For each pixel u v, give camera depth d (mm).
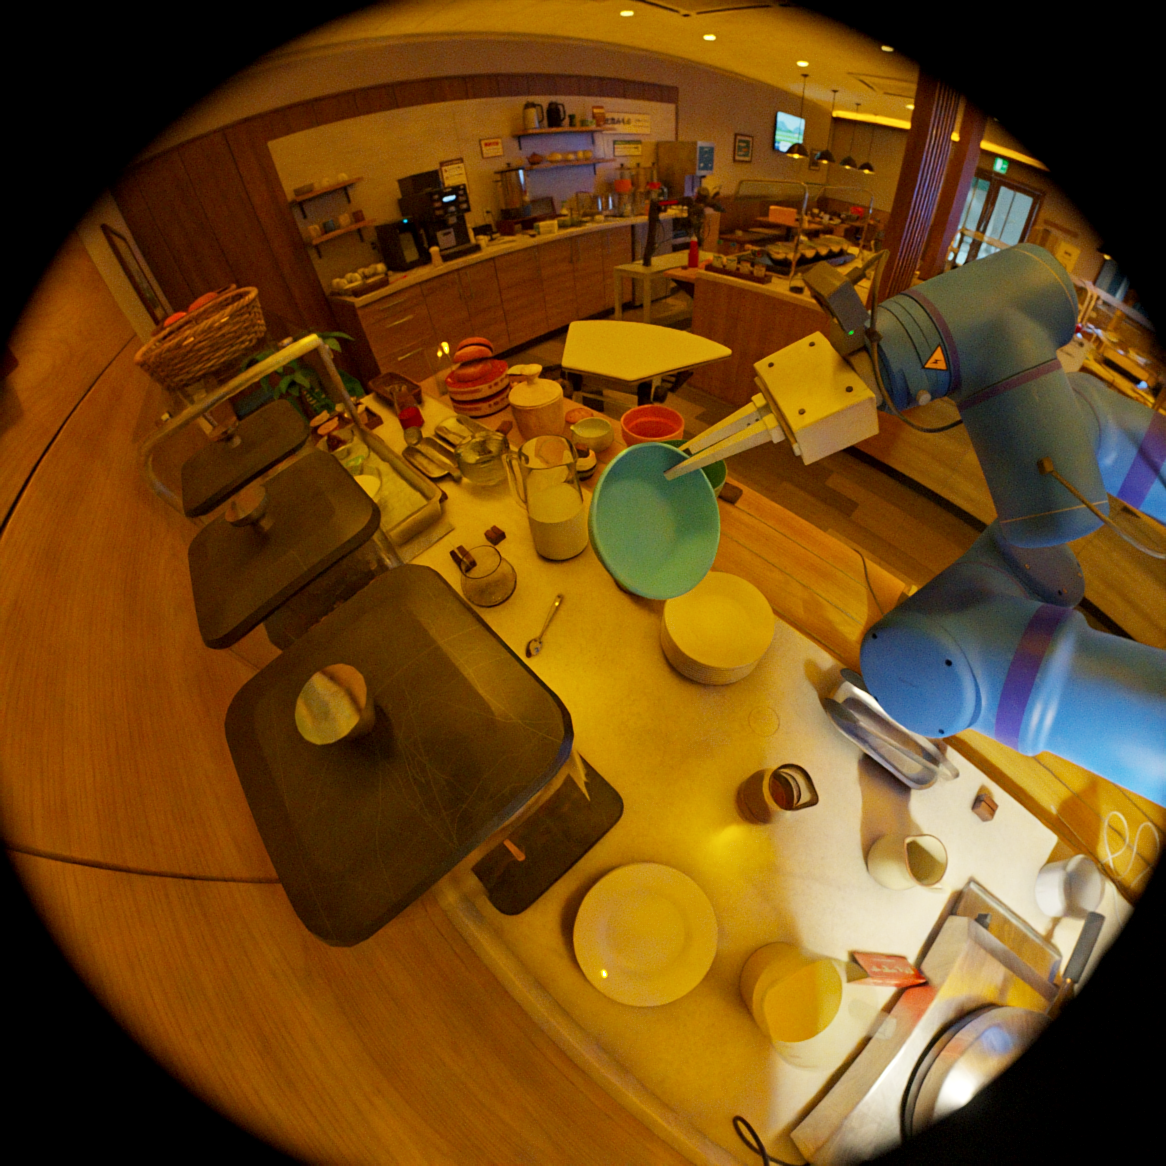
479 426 1019
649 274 2303
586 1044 324
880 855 397
